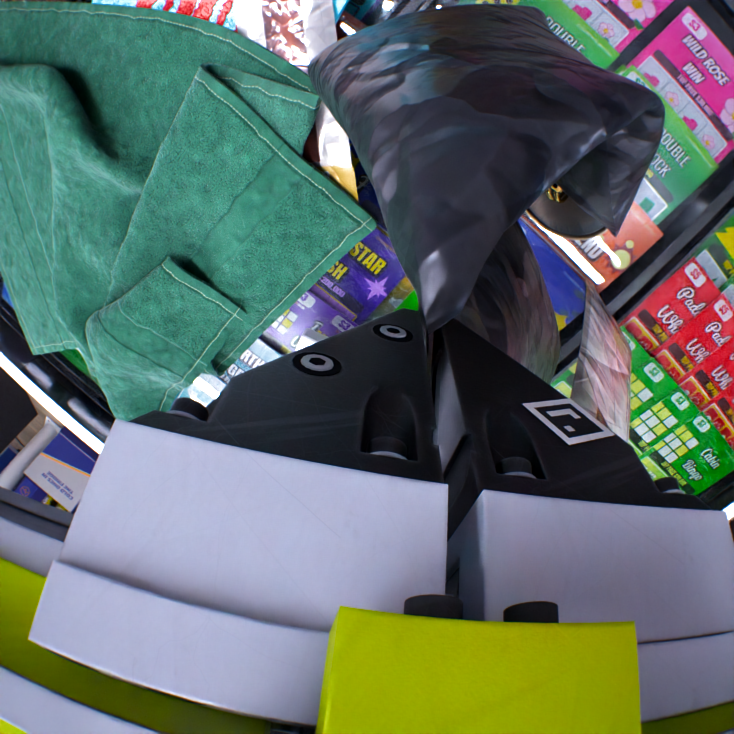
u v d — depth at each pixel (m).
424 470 0.065
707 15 0.254
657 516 0.062
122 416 0.425
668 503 0.067
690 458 0.432
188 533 0.051
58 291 0.391
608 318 0.323
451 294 0.107
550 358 0.243
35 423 2.088
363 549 0.054
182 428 0.063
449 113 0.127
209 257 0.358
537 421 0.083
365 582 0.051
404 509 0.058
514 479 0.067
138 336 0.370
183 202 0.335
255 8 0.265
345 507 0.057
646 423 0.422
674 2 0.257
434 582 0.052
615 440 0.082
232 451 0.059
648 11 0.258
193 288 0.358
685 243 0.335
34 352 0.459
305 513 0.056
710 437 0.413
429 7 0.288
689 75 0.276
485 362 0.101
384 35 0.187
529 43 0.170
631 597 0.053
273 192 0.320
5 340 0.501
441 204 0.113
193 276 0.353
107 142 0.318
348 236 0.343
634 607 0.052
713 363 0.380
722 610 0.052
